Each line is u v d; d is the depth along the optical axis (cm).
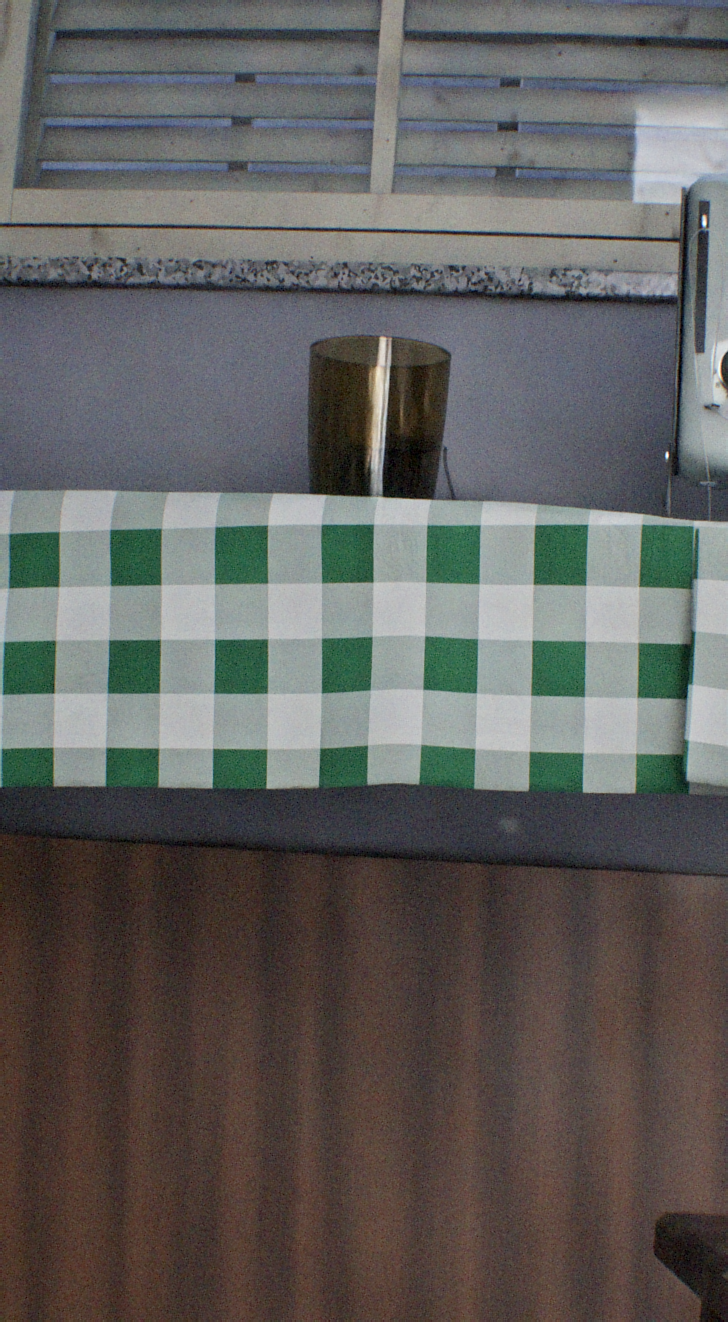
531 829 174.3
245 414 179.8
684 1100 163.2
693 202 146.1
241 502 123.1
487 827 174.7
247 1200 166.0
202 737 122.0
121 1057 168.0
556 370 177.4
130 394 181.0
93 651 123.0
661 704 120.8
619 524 120.7
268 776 121.7
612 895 165.2
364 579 121.8
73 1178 167.6
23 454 181.5
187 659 122.4
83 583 123.3
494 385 177.8
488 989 165.5
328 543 121.9
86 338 181.9
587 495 176.2
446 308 178.8
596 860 173.5
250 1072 166.9
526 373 177.6
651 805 173.4
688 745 117.0
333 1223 165.1
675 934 164.4
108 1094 167.9
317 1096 166.2
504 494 176.9
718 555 119.6
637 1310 162.1
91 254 184.8
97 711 122.7
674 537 120.3
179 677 122.4
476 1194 164.2
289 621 122.2
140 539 122.8
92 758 122.5
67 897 169.6
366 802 175.9
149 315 181.5
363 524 121.8
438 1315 163.7
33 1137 168.2
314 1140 165.9
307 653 122.1
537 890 165.8
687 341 145.3
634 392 176.5
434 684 120.2
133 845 169.4
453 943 166.1
